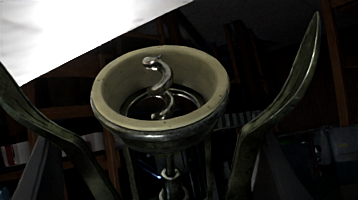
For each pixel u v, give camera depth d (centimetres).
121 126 9.4
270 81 433.2
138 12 12.5
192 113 9.3
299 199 10.2
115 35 14.3
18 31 11.7
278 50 428.6
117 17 12.5
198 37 312.8
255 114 12.4
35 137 136.9
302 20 322.1
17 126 143.6
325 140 604.2
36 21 11.3
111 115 9.5
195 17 260.1
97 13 11.8
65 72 149.5
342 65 135.7
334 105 390.0
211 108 9.4
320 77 397.9
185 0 12.2
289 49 420.6
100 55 166.2
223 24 289.9
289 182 10.6
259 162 12.1
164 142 9.5
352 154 597.3
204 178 346.5
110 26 13.2
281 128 427.5
